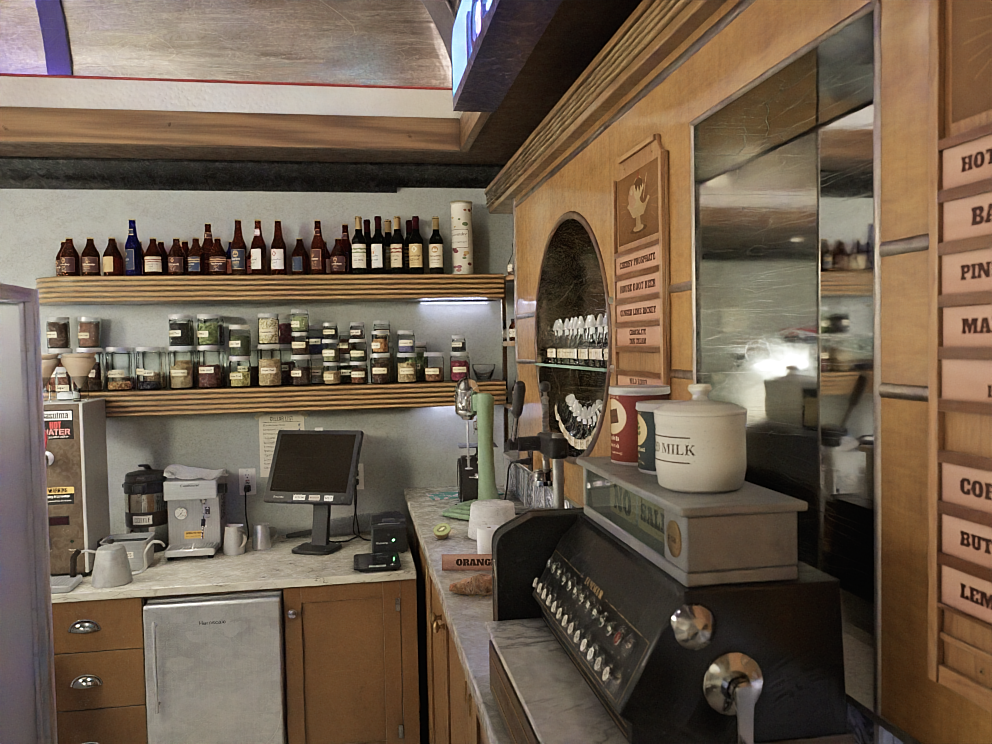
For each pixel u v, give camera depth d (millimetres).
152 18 3038
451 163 3498
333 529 3530
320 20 3133
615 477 1272
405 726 3009
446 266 3663
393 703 2999
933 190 879
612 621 1140
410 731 3013
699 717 1024
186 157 3295
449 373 3682
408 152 3285
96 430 3089
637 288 1811
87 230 3412
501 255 3702
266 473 3563
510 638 1397
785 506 1040
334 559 3150
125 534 3166
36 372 1231
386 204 3609
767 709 1039
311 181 3510
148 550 3087
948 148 861
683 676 1018
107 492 3205
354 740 2988
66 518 2939
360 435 3275
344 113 3164
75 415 2934
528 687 1196
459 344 3482
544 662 1289
